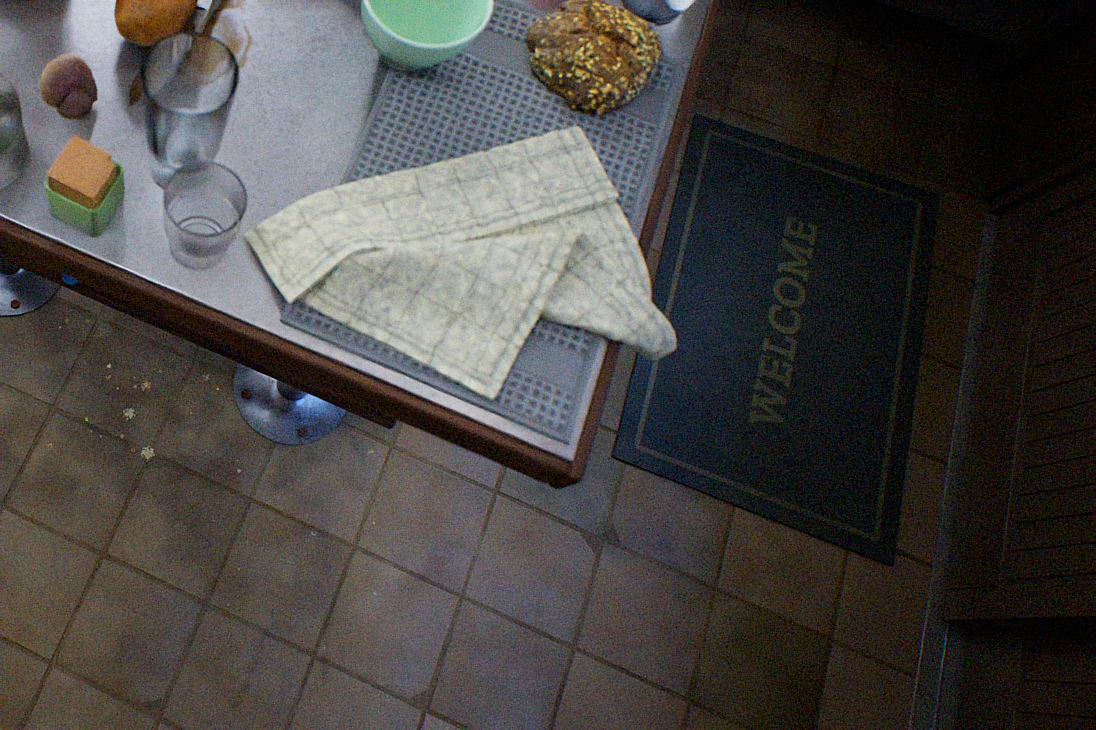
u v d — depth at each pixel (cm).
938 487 162.1
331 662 151.6
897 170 184.9
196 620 153.9
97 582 155.9
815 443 164.3
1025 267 168.1
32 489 161.5
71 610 154.3
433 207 77.5
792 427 165.3
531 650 152.3
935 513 160.4
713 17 86.1
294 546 158.1
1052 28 175.4
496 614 154.4
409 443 164.7
